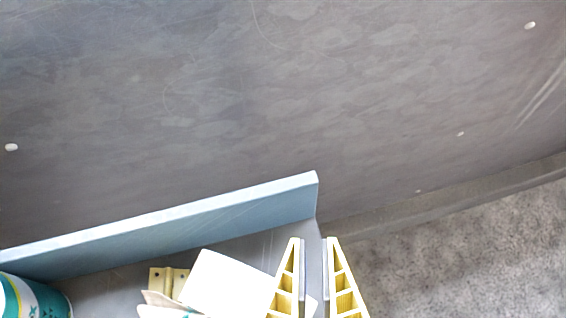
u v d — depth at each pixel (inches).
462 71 27.21
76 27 15.92
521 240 56.52
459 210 56.77
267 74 22.33
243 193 17.35
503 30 23.87
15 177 24.57
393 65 24.57
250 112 25.30
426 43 23.31
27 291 17.07
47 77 17.90
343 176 39.41
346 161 36.25
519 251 56.11
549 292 54.40
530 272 55.26
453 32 22.92
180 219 17.18
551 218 57.24
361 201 48.49
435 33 22.62
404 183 46.62
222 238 21.15
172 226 17.71
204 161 29.48
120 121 22.56
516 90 32.09
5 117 19.37
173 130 24.84
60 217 31.58
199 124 25.01
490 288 54.87
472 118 34.93
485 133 39.12
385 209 52.94
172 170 29.44
